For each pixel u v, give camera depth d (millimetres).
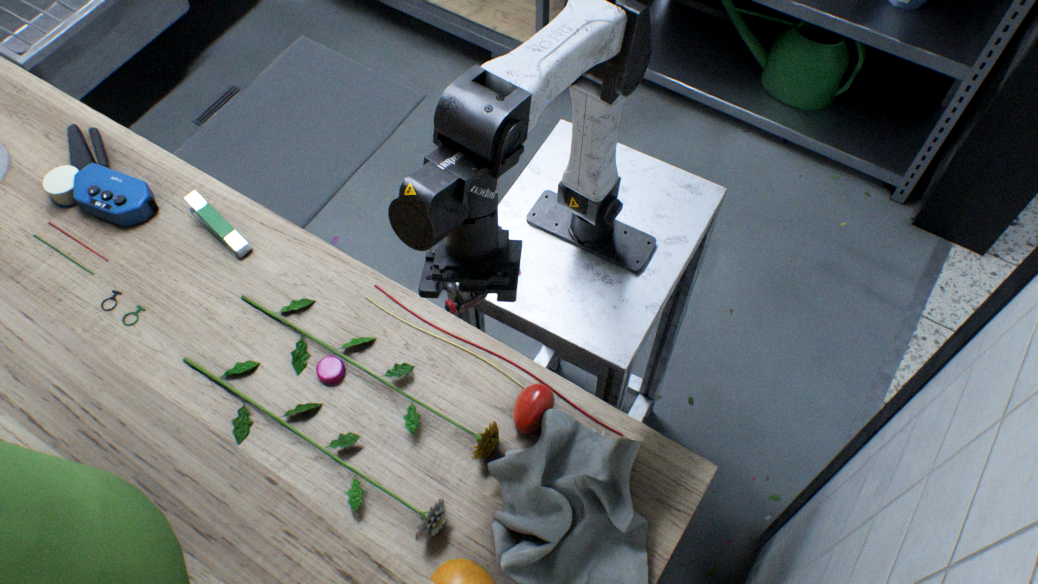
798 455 2038
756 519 1959
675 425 2086
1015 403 699
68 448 369
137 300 1262
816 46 2326
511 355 1199
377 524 1076
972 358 918
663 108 2645
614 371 1185
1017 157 2033
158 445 369
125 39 2353
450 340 1214
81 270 1293
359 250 2385
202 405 1169
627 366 1163
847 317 2236
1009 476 625
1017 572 525
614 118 1023
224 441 370
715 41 2657
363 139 2598
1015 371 745
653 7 2747
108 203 1310
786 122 2471
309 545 345
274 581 338
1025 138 1983
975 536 627
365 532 1071
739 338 2210
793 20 2595
